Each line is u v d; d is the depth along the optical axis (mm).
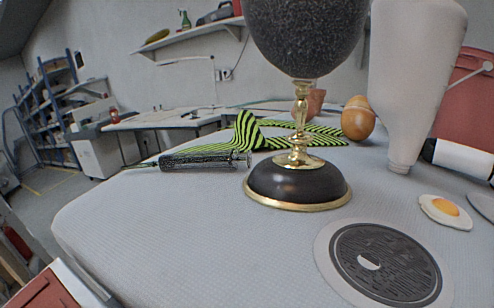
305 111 149
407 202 190
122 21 1297
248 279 133
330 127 360
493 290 123
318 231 159
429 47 111
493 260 142
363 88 1068
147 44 1312
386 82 160
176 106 1912
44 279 151
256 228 163
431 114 164
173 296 130
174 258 147
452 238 157
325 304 121
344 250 143
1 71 2154
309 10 73
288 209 175
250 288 129
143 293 135
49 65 1776
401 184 216
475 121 239
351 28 83
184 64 1505
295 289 127
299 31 86
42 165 3959
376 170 237
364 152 280
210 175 227
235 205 184
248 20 92
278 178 173
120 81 1952
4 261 1024
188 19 1078
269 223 166
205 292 129
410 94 154
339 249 144
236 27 1064
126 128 1549
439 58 115
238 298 125
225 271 138
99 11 1235
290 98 1370
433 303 117
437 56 114
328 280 129
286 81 1283
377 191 201
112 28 1392
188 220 174
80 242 175
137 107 2159
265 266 139
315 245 148
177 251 151
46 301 140
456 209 171
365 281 127
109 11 1220
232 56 1294
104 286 169
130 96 2072
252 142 262
